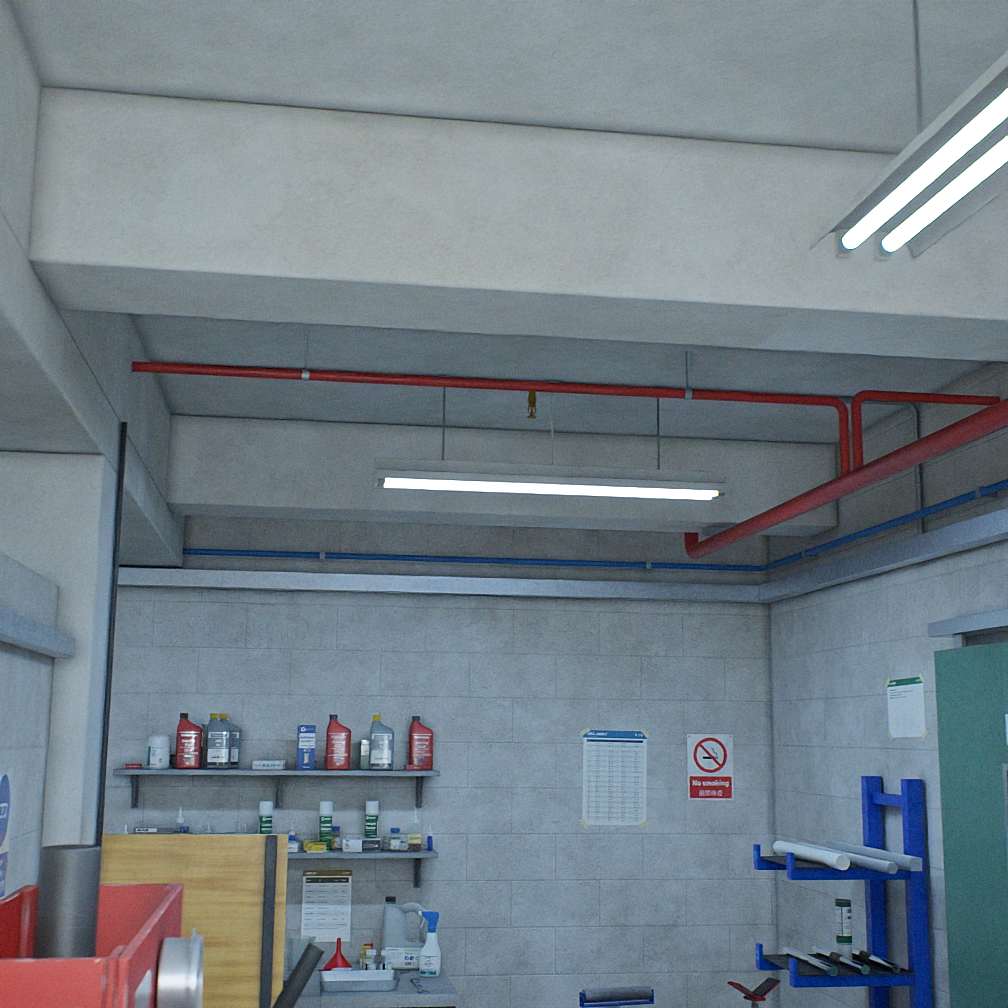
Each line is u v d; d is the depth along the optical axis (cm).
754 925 604.0
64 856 160.3
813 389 470.6
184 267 252.6
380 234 259.5
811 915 565.8
